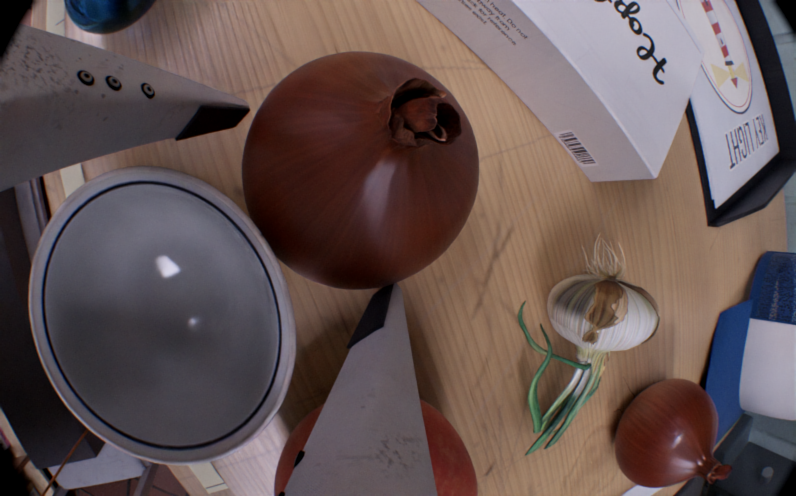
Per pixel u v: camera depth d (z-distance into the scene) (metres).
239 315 0.140
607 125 0.160
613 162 0.179
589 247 0.214
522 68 0.168
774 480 0.308
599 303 0.161
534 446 0.190
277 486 0.126
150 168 0.089
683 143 0.239
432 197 0.104
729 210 0.254
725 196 0.257
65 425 0.614
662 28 0.161
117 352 0.118
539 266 0.205
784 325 0.228
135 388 0.115
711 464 0.161
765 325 0.248
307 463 0.067
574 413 0.188
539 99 0.181
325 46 0.162
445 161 0.104
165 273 0.137
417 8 0.172
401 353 0.102
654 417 0.196
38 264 0.080
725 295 0.277
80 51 0.052
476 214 0.191
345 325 0.177
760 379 0.246
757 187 0.271
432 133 0.077
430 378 0.192
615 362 0.232
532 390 0.191
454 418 0.199
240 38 0.150
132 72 0.067
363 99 0.094
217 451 0.102
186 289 0.141
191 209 0.117
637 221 0.226
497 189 0.193
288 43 0.157
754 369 0.253
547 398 0.217
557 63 0.149
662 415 0.192
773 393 0.231
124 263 0.124
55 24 0.114
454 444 0.138
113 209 0.101
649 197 0.228
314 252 0.107
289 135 0.098
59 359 0.087
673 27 0.164
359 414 0.072
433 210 0.107
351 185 0.096
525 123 0.195
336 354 0.177
